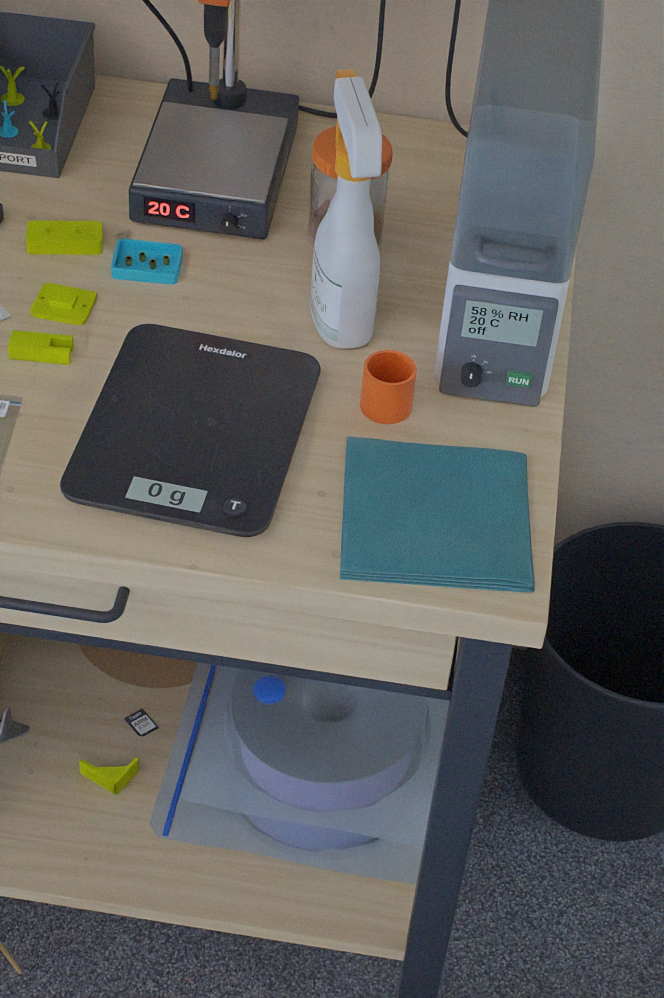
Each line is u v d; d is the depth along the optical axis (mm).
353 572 1394
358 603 1396
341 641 1505
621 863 2183
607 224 1929
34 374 1541
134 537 1418
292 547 1421
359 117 1447
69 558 1407
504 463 1486
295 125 1788
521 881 2157
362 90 1471
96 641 1554
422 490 1461
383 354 1522
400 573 1393
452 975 2064
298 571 1404
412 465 1479
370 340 1599
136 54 1864
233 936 2082
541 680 2078
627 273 1970
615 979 2074
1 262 1642
